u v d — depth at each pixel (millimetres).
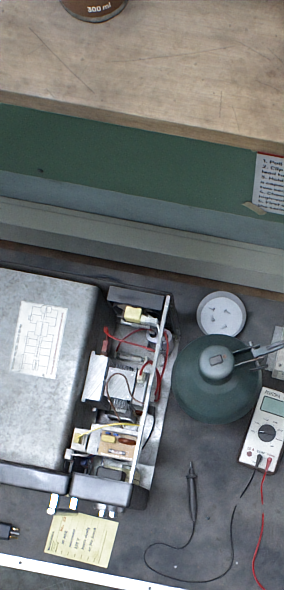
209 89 506
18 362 1186
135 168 1121
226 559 1430
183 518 1436
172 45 508
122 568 1428
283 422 1413
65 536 1432
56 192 1308
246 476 1443
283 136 503
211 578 1427
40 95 505
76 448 1207
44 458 1175
